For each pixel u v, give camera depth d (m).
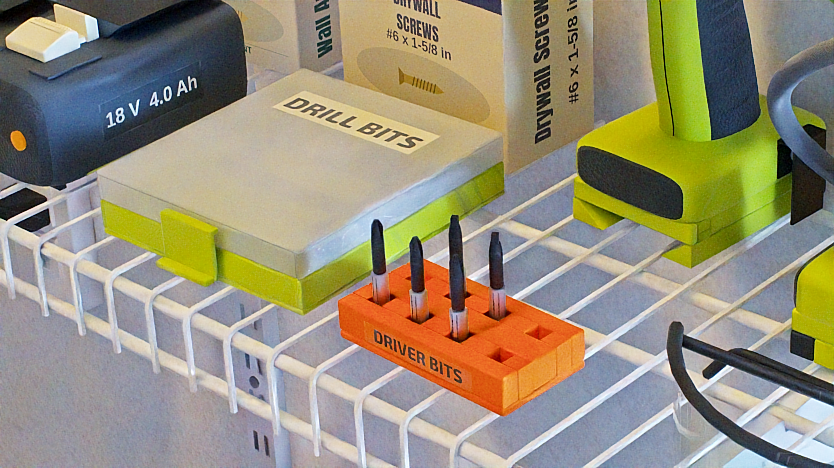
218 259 0.906
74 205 1.407
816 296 0.817
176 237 0.911
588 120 1.017
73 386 1.531
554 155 1.092
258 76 1.102
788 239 1.004
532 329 0.833
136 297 0.918
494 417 0.813
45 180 0.986
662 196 0.894
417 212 0.923
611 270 0.918
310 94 0.999
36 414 1.587
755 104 0.927
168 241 0.916
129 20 1.002
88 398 1.523
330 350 1.295
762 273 1.024
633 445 1.137
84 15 1.000
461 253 0.846
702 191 0.888
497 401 0.807
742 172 0.903
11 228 0.974
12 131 0.986
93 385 1.511
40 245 0.957
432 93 1.003
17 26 1.024
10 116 0.982
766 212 0.927
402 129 0.961
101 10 1.015
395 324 0.839
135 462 1.512
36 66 0.981
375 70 1.027
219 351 1.380
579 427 1.162
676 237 0.901
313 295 0.884
